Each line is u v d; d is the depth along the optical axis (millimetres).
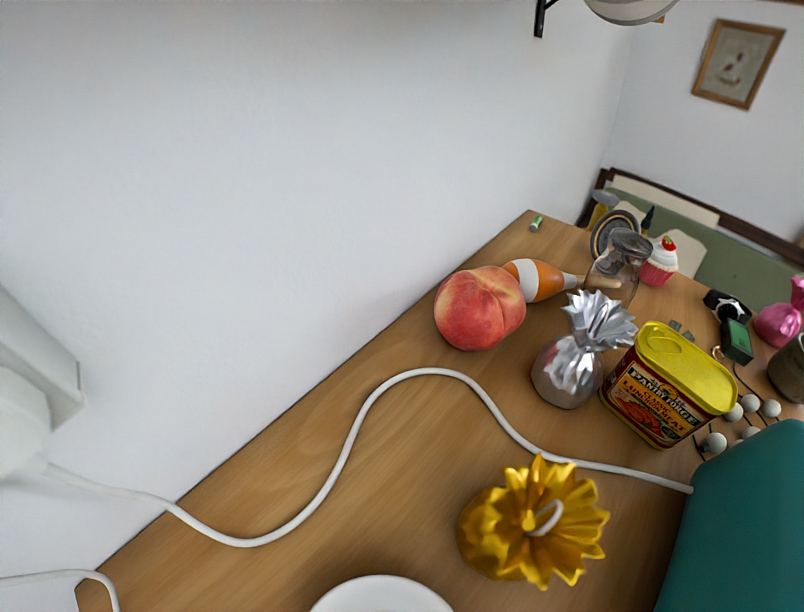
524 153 436
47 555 111
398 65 183
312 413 264
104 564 146
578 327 211
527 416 254
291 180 172
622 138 1160
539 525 132
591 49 487
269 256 187
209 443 209
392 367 300
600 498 193
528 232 492
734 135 793
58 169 75
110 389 129
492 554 139
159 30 78
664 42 782
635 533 167
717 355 282
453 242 382
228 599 147
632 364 213
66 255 91
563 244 465
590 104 661
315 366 279
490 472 220
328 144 179
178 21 81
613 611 131
